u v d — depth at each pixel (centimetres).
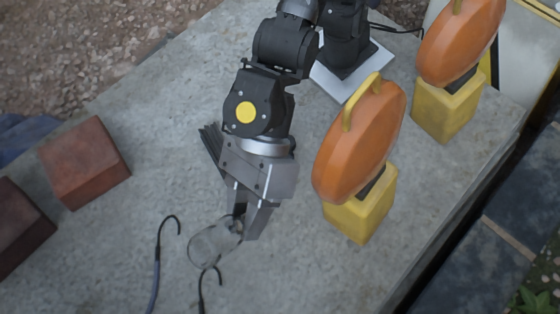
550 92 133.8
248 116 64.1
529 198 92.8
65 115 164.0
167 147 96.8
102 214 89.6
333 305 80.5
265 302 80.9
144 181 93.0
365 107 65.1
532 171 95.7
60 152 89.6
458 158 94.3
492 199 92.8
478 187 98.4
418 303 83.1
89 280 83.4
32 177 93.9
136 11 189.8
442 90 87.8
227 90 103.8
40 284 83.2
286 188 68.5
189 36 112.0
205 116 100.5
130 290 82.4
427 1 189.8
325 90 102.0
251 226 69.3
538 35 111.3
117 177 91.1
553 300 130.4
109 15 188.2
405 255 84.6
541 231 89.4
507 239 89.0
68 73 174.1
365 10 95.3
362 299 80.9
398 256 84.6
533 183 94.3
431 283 84.9
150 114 101.0
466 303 82.9
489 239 88.7
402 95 70.4
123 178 92.4
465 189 91.0
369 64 105.1
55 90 170.3
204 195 91.2
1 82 172.4
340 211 79.9
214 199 90.8
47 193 92.0
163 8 190.4
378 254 84.8
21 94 169.5
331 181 64.7
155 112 101.2
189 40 111.4
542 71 114.1
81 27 185.3
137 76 106.2
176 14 187.8
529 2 111.8
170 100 102.7
